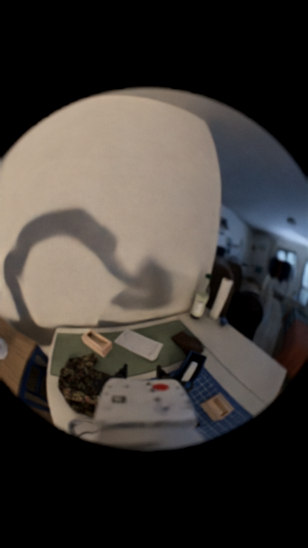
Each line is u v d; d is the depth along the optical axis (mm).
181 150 315
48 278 313
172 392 67
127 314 492
